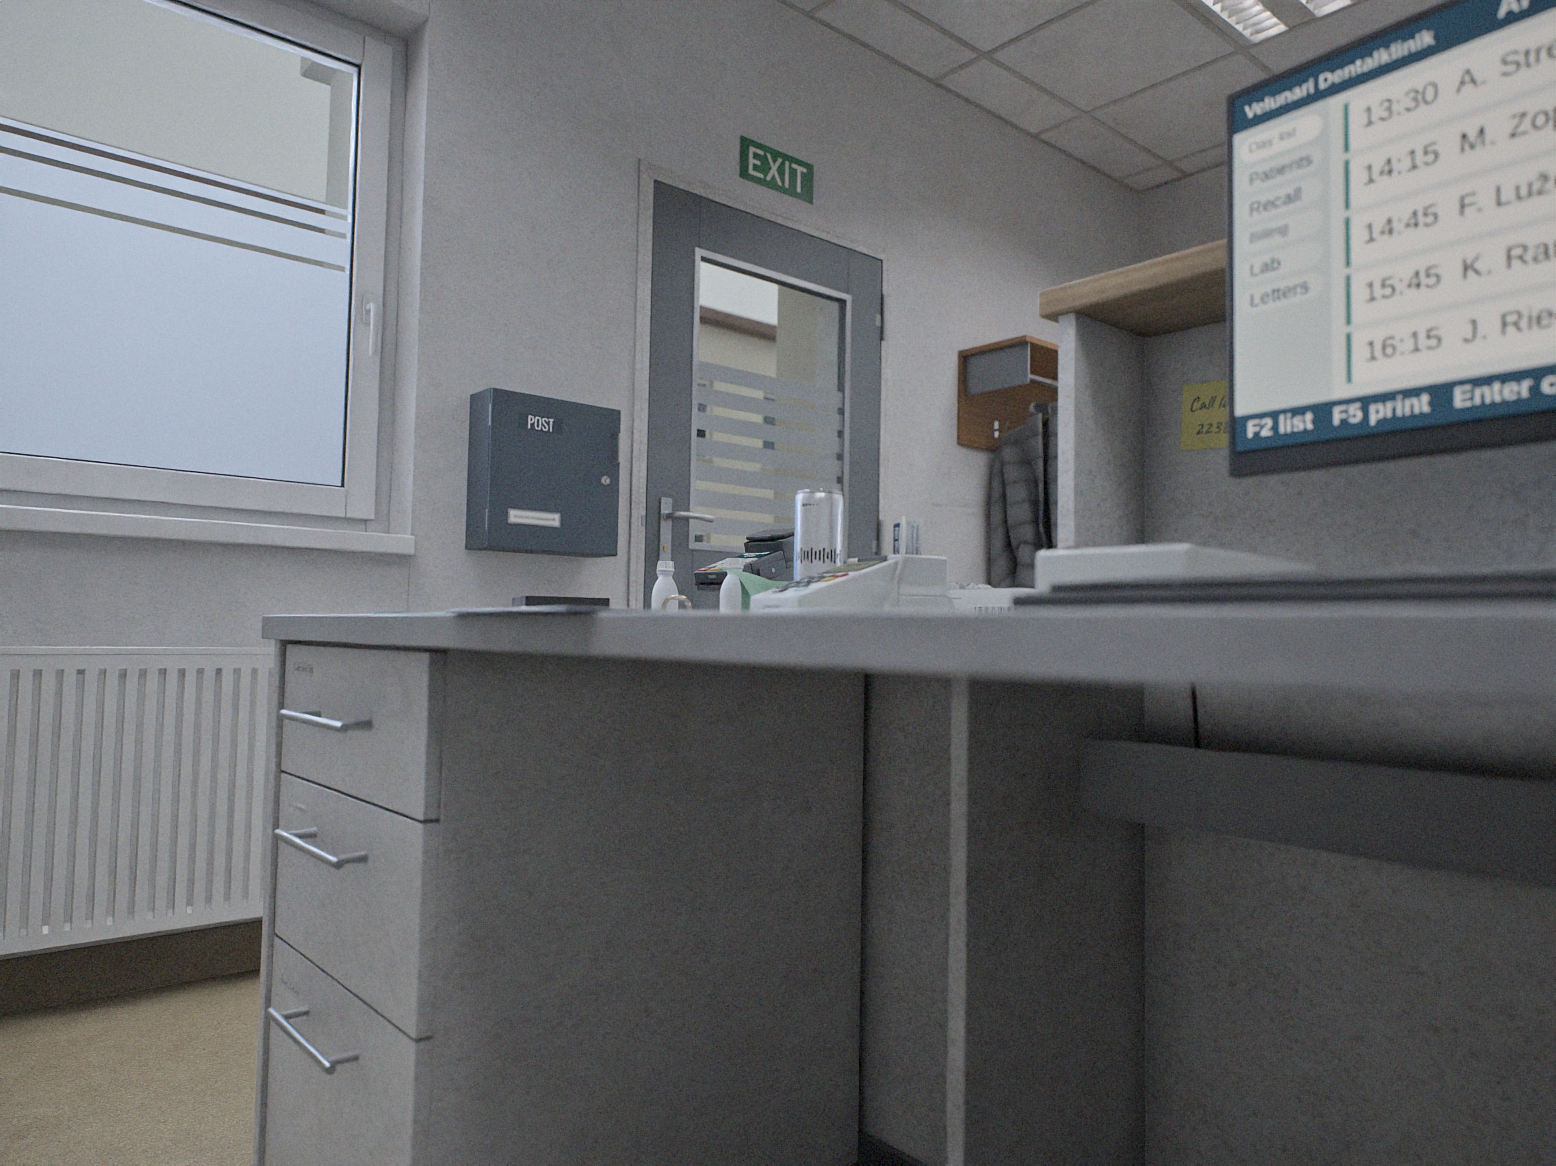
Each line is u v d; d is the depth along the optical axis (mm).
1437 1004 949
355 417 2517
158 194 2280
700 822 1197
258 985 2136
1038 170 4188
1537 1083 890
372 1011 1060
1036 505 3759
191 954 2159
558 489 2610
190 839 2087
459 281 2584
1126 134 4136
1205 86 3767
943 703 1293
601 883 1111
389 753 1058
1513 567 487
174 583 2161
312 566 2339
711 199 3091
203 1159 1438
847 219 3474
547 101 2757
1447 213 742
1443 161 746
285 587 2301
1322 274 812
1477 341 723
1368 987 992
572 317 2788
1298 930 1042
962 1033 961
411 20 2569
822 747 1324
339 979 1133
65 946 2023
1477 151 729
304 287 2473
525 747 1058
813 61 3393
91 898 1977
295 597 2314
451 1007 1000
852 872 1352
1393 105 775
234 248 2376
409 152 2607
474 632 874
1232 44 3494
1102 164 4400
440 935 995
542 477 2582
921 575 1128
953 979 972
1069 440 1105
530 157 2720
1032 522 3733
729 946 1219
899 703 1348
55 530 1999
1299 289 826
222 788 2120
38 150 2141
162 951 2125
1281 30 3421
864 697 1395
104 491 2178
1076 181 4362
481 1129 1016
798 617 573
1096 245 4447
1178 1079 1128
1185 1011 1126
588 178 2832
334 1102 1126
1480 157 727
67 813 1949
